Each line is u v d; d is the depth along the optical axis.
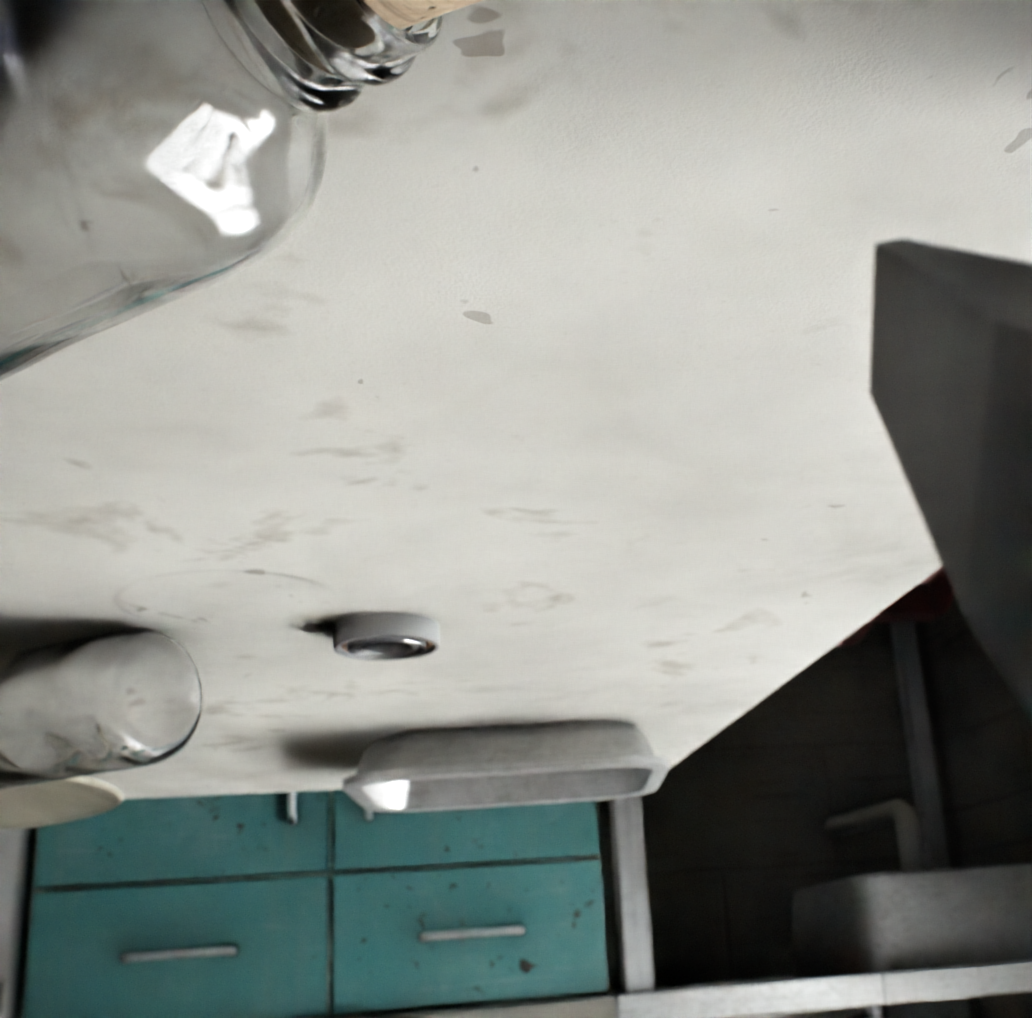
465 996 1.614
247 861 1.612
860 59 0.159
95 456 0.254
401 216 0.183
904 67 0.161
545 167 0.175
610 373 0.236
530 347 0.224
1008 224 0.198
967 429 0.058
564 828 1.712
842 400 0.256
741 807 2.410
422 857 1.660
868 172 0.182
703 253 0.199
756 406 0.255
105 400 0.231
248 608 0.359
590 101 0.162
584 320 0.216
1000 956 1.817
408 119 0.163
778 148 0.175
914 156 0.179
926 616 2.289
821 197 0.187
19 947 1.549
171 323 0.207
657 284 0.207
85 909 1.553
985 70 0.163
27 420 0.236
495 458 0.270
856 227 0.195
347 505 0.289
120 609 0.351
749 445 0.274
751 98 0.164
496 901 1.661
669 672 0.476
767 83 0.162
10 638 0.369
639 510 0.307
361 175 0.173
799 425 0.266
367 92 0.158
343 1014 1.577
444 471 0.275
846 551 0.351
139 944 1.553
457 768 0.529
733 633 0.428
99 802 0.550
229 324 0.209
